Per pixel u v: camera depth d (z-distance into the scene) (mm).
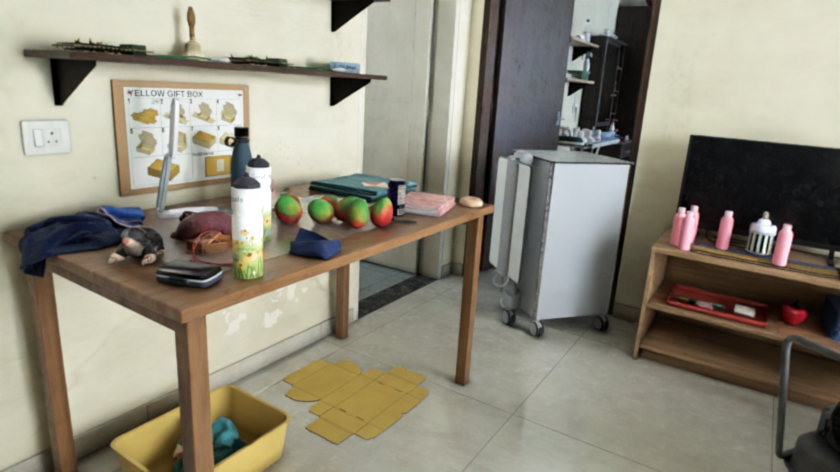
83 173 1508
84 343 1598
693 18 2524
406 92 3224
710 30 2496
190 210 1609
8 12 1292
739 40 2442
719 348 2491
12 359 1442
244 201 1098
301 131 2179
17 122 1352
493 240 2854
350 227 1594
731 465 1802
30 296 1404
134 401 1773
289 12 2014
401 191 1731
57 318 1435
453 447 1812
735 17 2434
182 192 1780
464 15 3066
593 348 2589
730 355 2427
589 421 2003
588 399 2149
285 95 2073
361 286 3194
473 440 1854
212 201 1814
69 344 1562
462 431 1900
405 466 1706
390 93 3282
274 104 2036
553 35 3658
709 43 2508
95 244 1275
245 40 1875
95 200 1550
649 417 2051
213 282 1095
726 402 2186
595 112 5073
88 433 1652
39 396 1517
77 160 1488
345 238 1483
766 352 2478
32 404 1505
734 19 2437
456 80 3125
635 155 2778
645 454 1834
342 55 2295
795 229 2330
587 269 2672
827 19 2258
